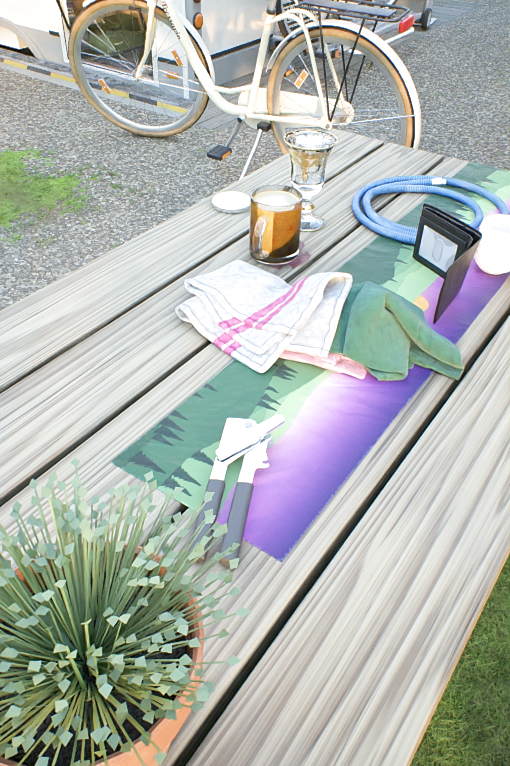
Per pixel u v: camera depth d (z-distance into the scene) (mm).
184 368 842
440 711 1266
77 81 3331
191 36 3043
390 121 3793
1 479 694
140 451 728
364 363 818
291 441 745
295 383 823
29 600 415
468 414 786
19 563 414
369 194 1194
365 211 1164
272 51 4578
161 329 906
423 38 5255
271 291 955
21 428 753
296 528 653
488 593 606
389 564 623
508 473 716
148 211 2857
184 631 367
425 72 4547
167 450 730
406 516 667
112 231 2710
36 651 423
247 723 511
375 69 4583
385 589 603
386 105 4006
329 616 581
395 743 503
